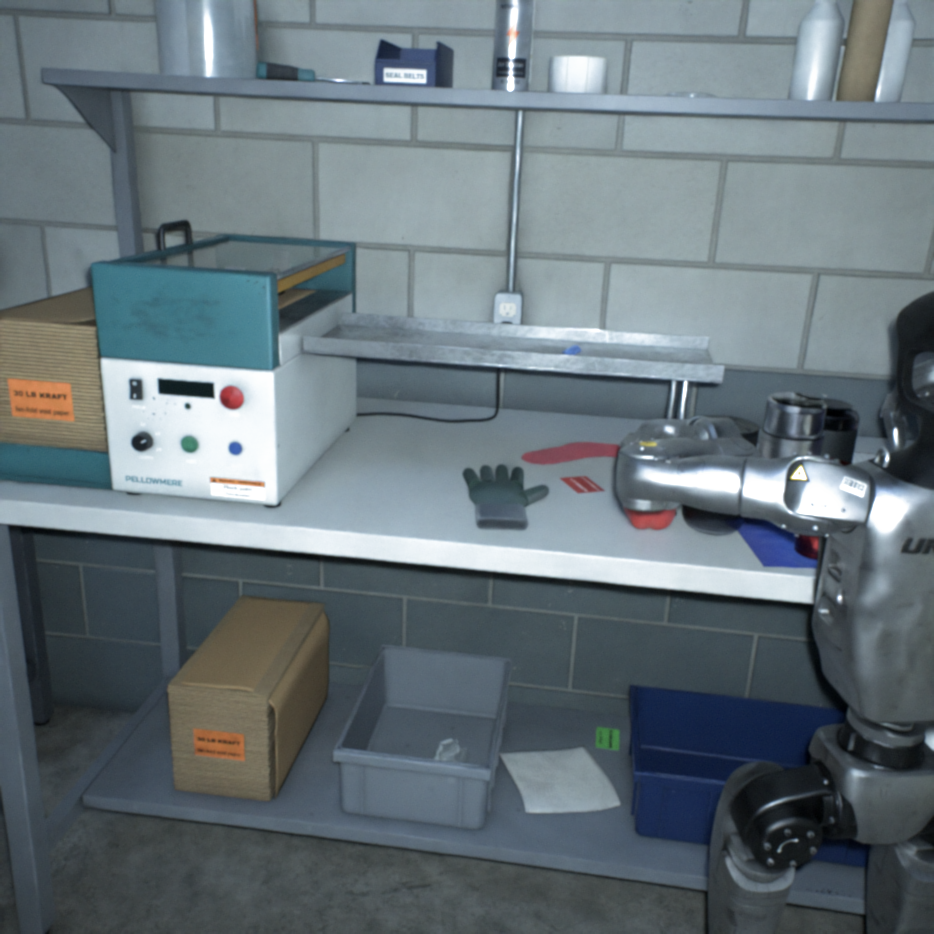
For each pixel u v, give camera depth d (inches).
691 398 77.08
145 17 73.31
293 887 74.38
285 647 75.32
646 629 84.29
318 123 73.83
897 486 38.29
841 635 41.25
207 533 54.13
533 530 54.25
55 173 78.14
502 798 73.42
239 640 76.04
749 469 39.99
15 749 63.30
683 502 41.36
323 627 81.31
